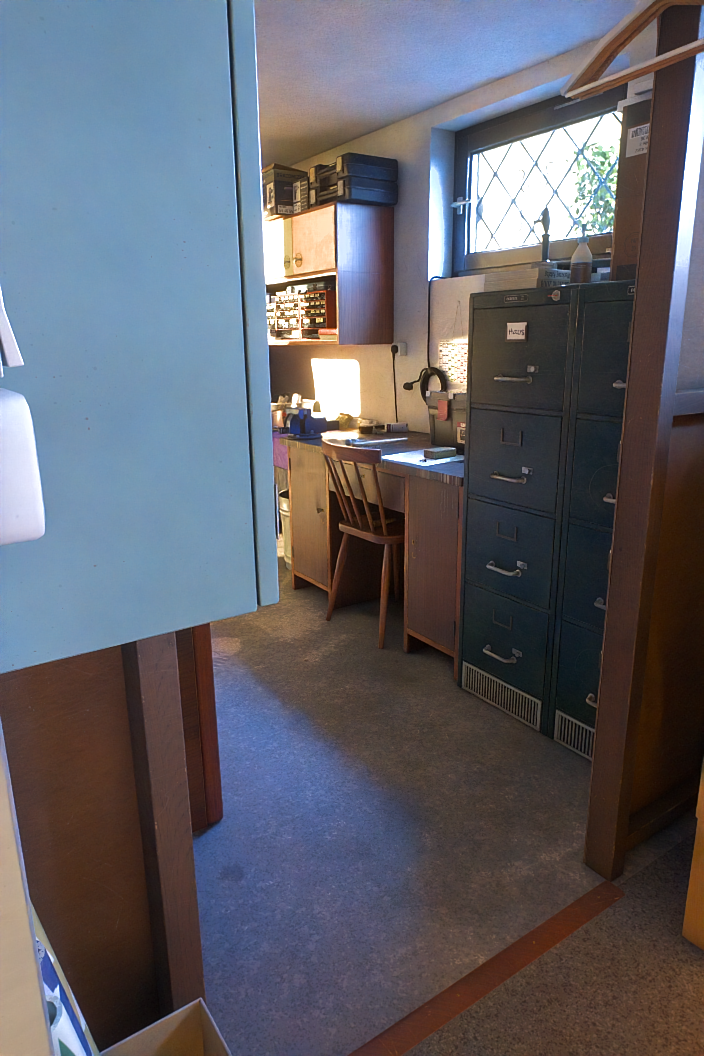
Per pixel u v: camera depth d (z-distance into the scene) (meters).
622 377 1.765
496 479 2.184
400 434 3.361
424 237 3.213
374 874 1.635
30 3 0.348
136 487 0.430
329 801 1.895
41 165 0.366
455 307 3.120
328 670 2.643
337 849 1.716
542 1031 1.261
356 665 2.681
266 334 0.457
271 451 0.478
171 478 0.442
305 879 1.622
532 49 2.440
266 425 0.471
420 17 2.185
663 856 1.680
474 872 1.637
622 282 1.724
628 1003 1.312
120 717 0.911
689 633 1.705
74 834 0.909
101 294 0.395
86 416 0.405
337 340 3.345
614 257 1.899
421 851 1.706
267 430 0.473
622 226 1.865
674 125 1.209
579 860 1.670
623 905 1.537
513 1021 1.280
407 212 3.281
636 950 1.424
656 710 1.694
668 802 1.773
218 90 0.408
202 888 1.600
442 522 2.476
